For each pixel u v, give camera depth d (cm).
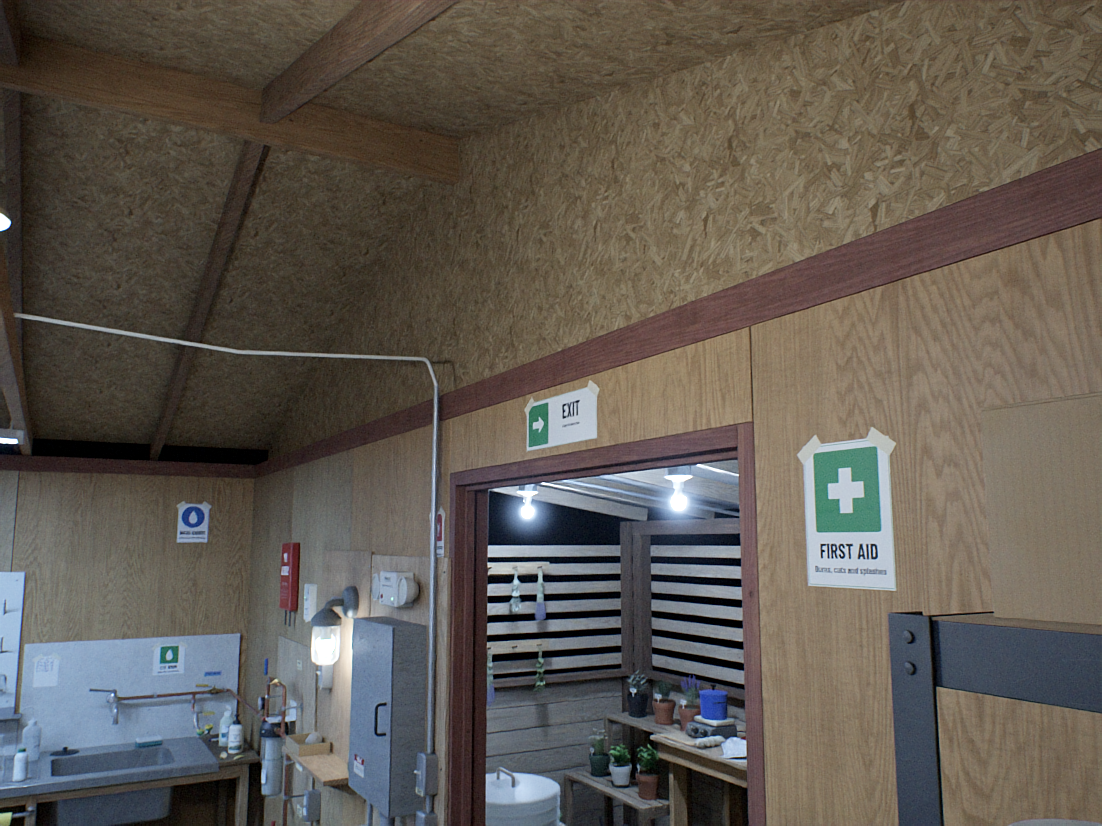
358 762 256.7
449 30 169.4
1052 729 93.3
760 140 152.6
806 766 122.7
